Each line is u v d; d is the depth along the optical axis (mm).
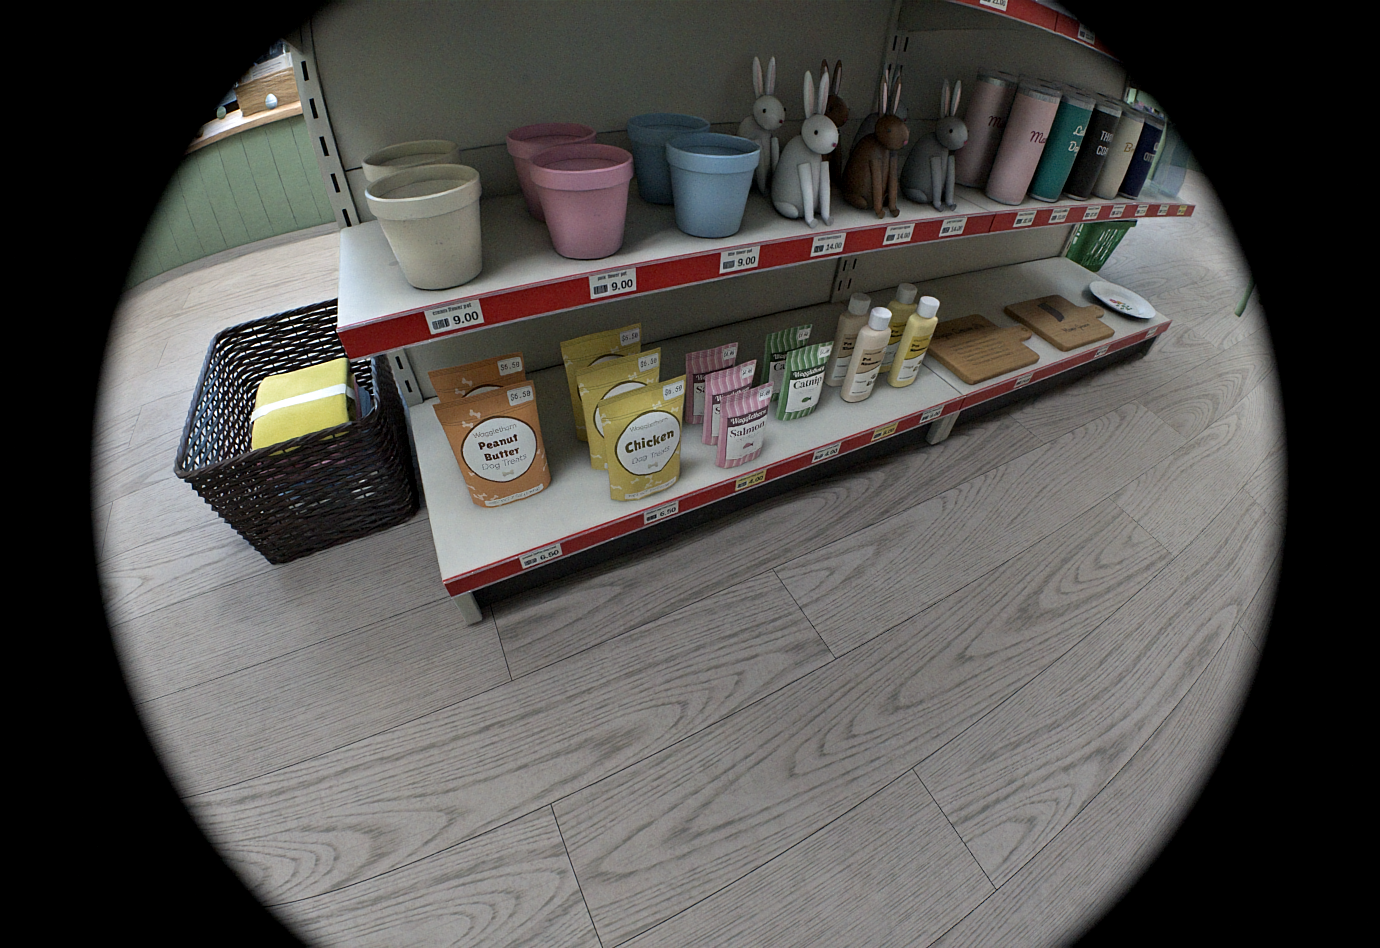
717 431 866
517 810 624
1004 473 1075
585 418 764
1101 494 1045
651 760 675
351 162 645
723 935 542
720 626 813
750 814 634
